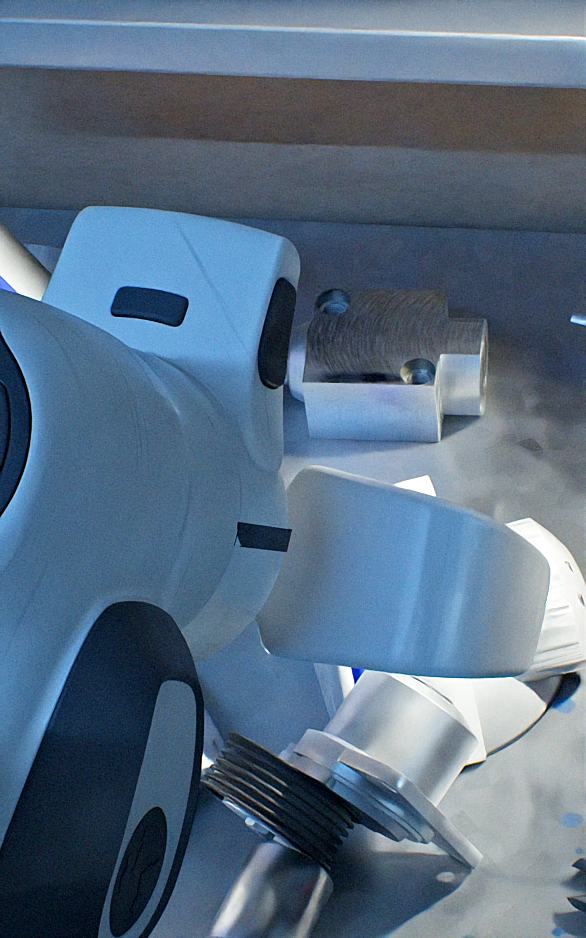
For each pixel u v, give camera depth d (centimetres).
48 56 102.6
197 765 64.5
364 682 95.2
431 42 98.9
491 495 108.6
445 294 110.7
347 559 74.9
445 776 94.4
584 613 101.5
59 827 59.3
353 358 109.0
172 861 64.5
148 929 64.0
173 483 63.0
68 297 72.1
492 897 97.0
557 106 113.0
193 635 69.5
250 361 70.2
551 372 112.4
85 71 115.7
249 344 70.4
